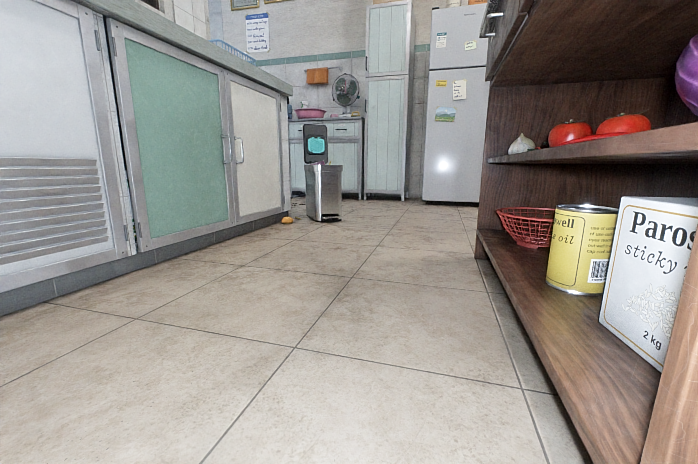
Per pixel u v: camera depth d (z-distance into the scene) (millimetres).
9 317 707
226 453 378
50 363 545
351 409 447
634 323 389
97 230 863
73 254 817
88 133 833
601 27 596
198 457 372
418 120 3290
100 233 877
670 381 184
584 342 408
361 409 447
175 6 1717
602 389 322
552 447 389
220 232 1410
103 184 878
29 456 372
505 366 546
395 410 446
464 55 2487
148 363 547
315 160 2134
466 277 982
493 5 853
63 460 367
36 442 391
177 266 1068
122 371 526
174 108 1092
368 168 3120
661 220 354
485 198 1127
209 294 840
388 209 2499
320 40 3410
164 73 1045
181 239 1151
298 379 509
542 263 741
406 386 495
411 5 2744
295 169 3298
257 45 3618
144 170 996
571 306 513
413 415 437
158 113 1032
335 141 3113
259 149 1611
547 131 1034
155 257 1093
